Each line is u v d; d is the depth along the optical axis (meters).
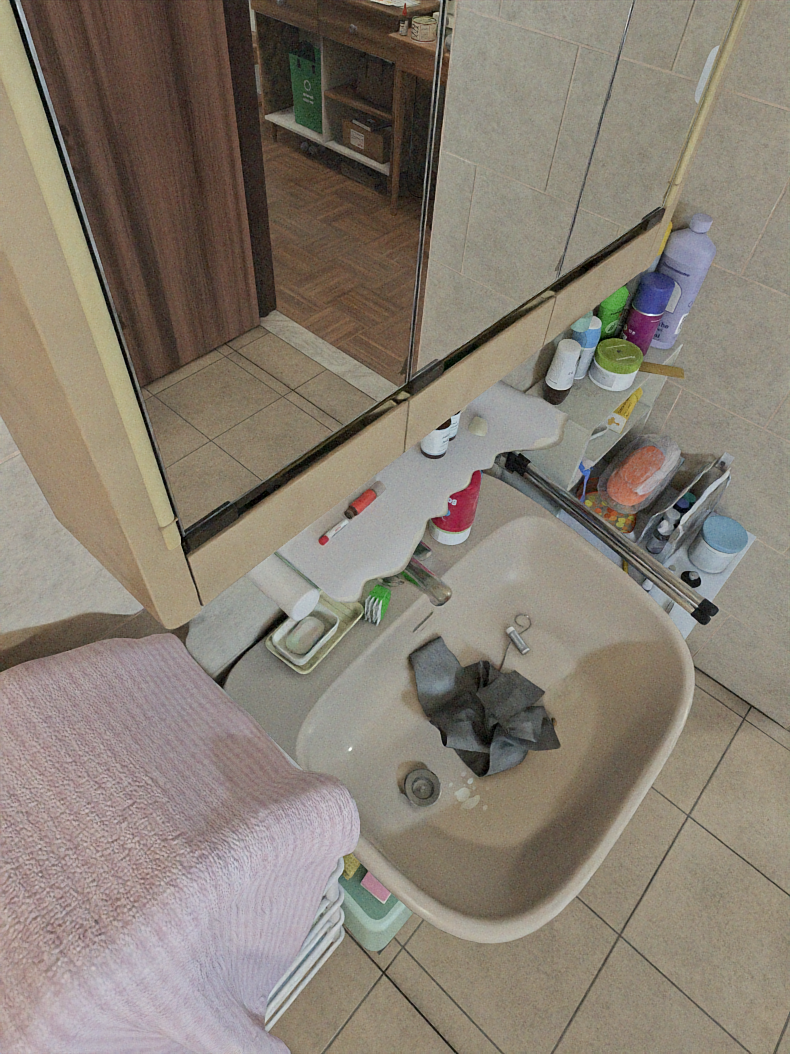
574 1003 1.333
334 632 0.920
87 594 0.613
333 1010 1.304
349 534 0.785
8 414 0.425
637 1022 1.319
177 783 0.501
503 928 0.760
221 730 0.587
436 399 0.605
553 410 0.921
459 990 1.336
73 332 0.294
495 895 0.843
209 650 0.844
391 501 0.821
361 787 0.933
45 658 0.549
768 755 1.679
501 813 0.933
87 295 0.287
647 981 1.363
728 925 1.435
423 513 0.811
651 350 1.277
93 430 0.332
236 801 0.509
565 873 0.817
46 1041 0.376
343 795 0.571
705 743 1.690
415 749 0.986
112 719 0.523
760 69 0.995
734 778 1.637
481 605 1.135
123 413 0.339
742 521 1.461
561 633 1.114
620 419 1.361
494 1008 1.320
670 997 1.348
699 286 1.175
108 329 0.304
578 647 1.100
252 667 0.897
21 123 0.233
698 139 0.738
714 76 0.679
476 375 0.641
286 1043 1.269
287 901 0.623
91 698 0.531
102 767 0.486
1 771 0.469
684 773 1.638
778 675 1.641
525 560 1.146
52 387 0.316
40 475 0.471
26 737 0.488
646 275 1.164
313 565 0.754
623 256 0.765
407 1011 1.310
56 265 0.271
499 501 1.111
